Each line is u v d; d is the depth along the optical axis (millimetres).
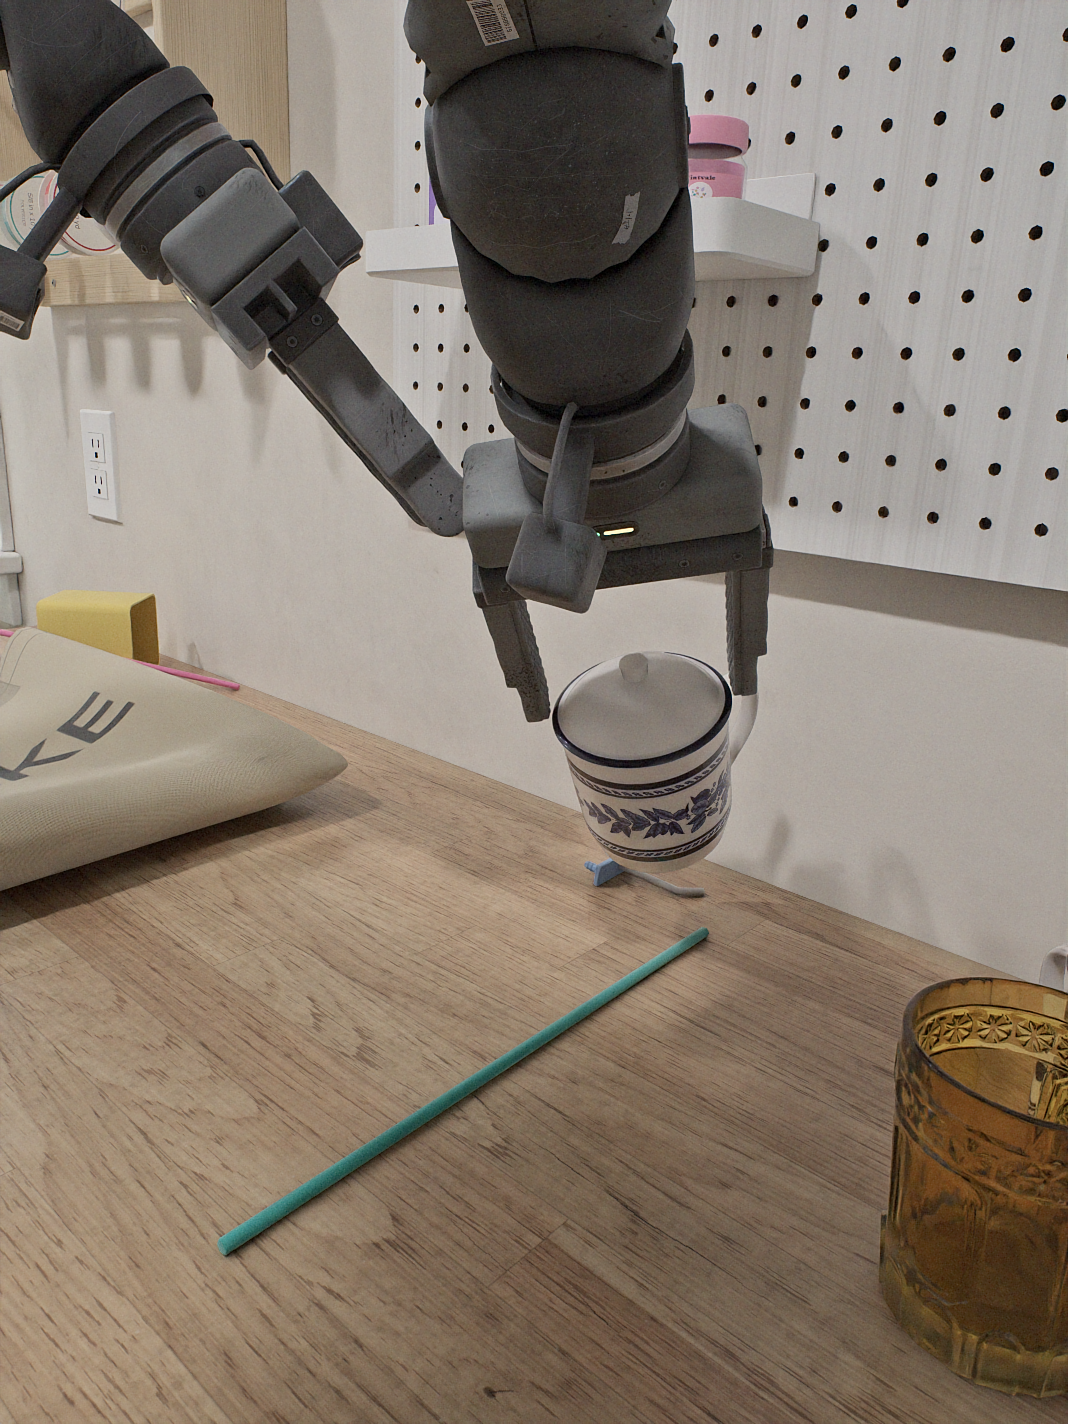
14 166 1053
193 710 741
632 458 352
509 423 352
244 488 941
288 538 910
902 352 506
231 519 965
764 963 547
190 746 700
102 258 1005
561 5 243
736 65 532
